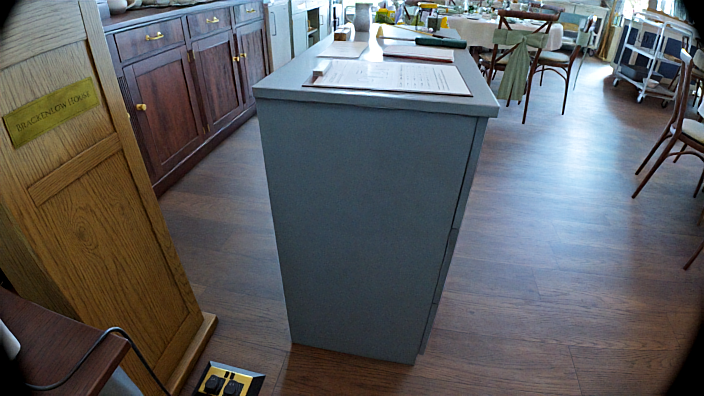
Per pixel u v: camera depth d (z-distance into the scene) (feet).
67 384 1.262
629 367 3.259
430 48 2.944
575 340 3.616
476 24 8.545
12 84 1.458
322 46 3.077
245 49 8.142
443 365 3.433
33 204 1.669
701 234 5.109
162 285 2.949
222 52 7.159
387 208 2.362
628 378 3.150
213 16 6.577
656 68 13.174
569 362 3.391
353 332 3.295
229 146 7.613
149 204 2.661
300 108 2.069
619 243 4.998
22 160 1.590
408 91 1.944
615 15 16.958
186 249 4.821
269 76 2.205
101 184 2.177
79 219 2.022
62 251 1.906
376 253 2.628
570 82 13.067
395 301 2.904
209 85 6.865
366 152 2.147
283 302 4.095
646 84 10.680
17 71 1.473
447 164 2.081
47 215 1.784
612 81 13.782
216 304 4.038
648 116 10.179
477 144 1.974
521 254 4.829
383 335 3.225
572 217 5.571
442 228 2.363
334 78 2.140
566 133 8.607
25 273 1.910
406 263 2.623
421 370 3.390
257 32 8.630
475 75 2.320
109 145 2.186
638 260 4.665
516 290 4.270
